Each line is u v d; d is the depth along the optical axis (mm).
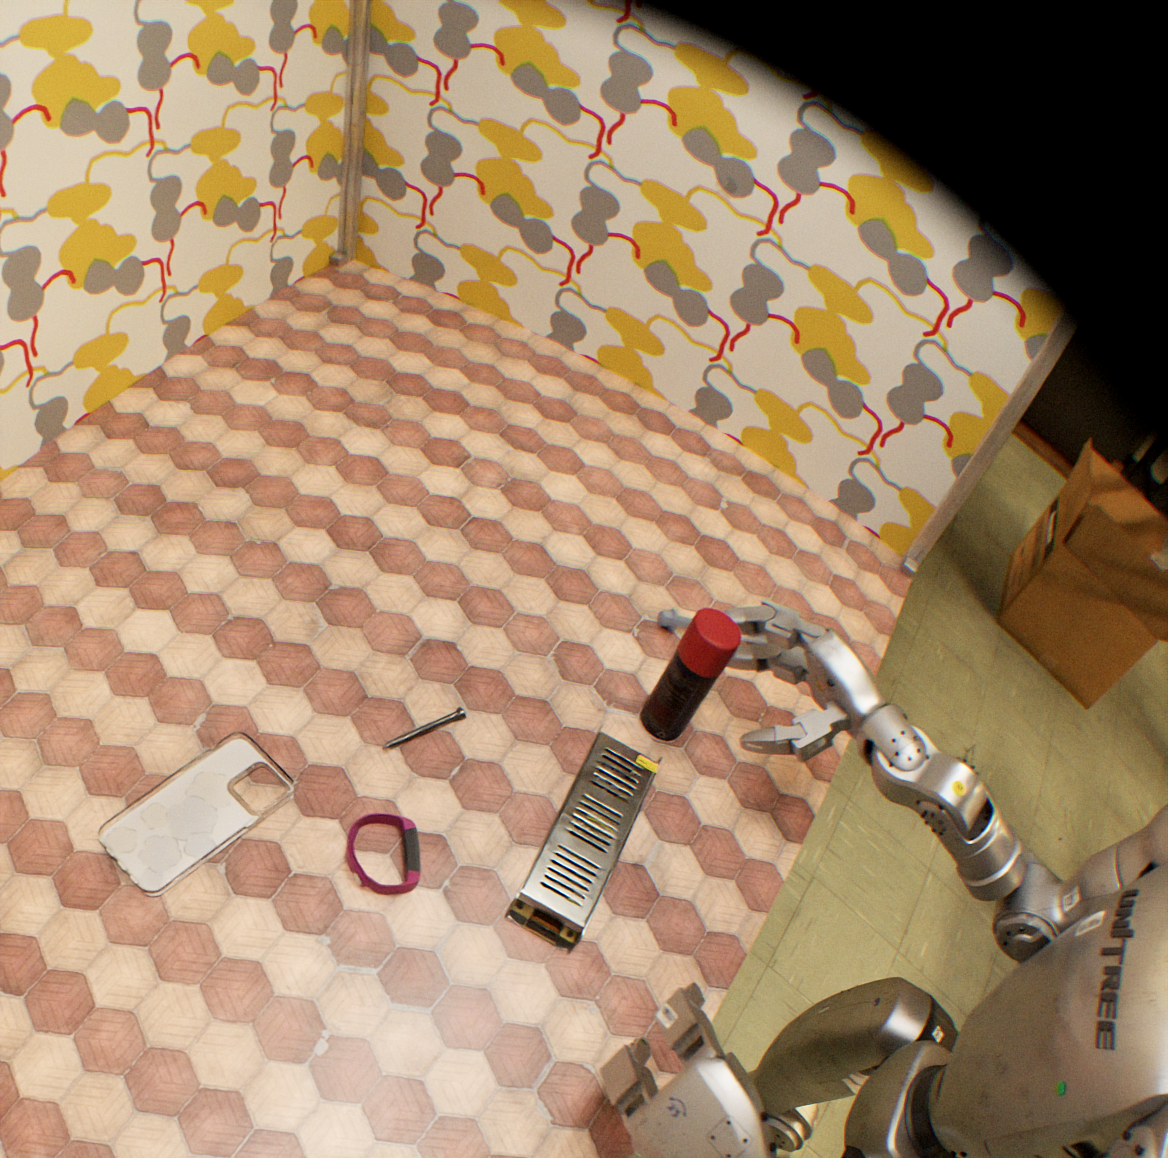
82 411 934
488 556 870
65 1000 747
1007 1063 533
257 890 770
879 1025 813
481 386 956
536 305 955
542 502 894
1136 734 1726
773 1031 1518
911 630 1785
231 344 982
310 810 789
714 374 877
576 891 727
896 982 822
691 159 629
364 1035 735
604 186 732
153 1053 734
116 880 775
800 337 748
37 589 866
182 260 852
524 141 732
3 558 880
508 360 974
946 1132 609
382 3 623
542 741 806
